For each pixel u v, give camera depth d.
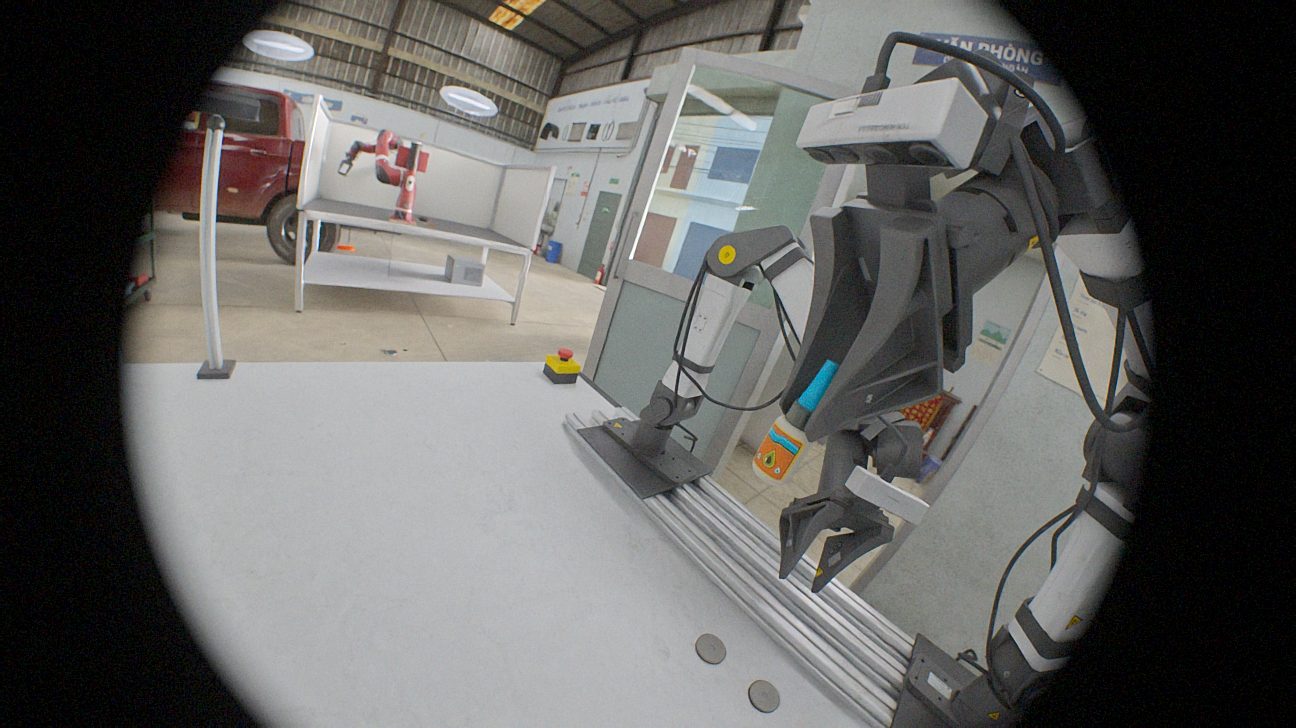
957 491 1.022
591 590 0.397
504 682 0.269
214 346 0.433
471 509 0.449
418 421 0.575
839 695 0.323
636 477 0.580
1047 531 0.792
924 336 0.155
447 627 0.297
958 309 0.142
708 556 0.468
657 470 0.607
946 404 3.170
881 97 0.115
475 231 3.266
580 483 0.576
